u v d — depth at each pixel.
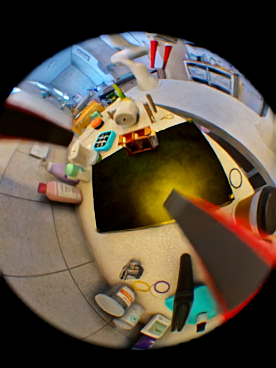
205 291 0.094
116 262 0.211
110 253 0.223
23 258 0.068
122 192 0.204
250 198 0.068
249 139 0.151
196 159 0.149
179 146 0.167
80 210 0.307
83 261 0.208
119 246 0.216
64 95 1.500
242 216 0.080
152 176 0.182
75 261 0.188
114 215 0.203
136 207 0.184
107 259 0.224
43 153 0.276
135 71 0.288
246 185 0.112
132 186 0.196
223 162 0.145
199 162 0.146
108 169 0.236
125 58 0.174
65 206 0.282
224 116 0.208
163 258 0.167
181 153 0.163
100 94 1.824
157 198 0.170
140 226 0.173
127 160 0.215
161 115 0.235
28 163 0.196
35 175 0.216
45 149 0.294
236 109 0.165
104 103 1.993
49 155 0.319
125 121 0.257
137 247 0.197
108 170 0.236
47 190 0.199
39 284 0.059
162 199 0.165
